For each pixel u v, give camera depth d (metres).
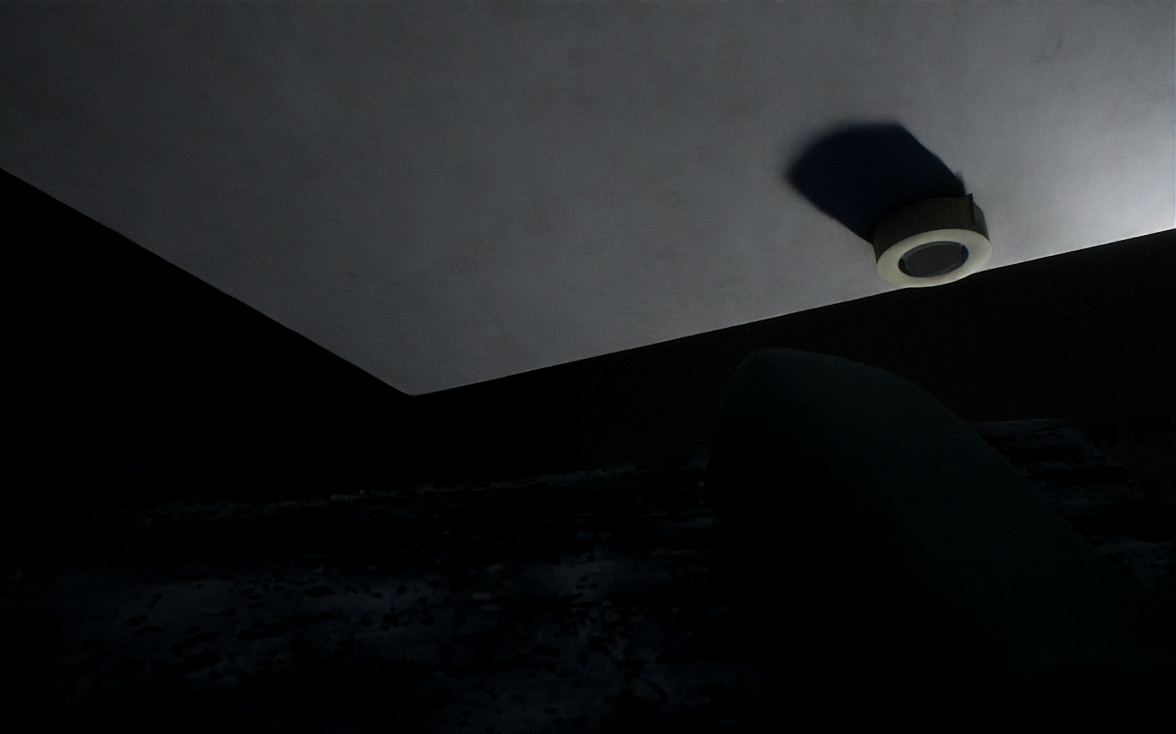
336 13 0.323
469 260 0.478
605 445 1.891
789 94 0.354
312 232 0.458
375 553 0.063
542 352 0.581
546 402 2.584
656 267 0.479
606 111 0.366
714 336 1.865
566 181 0.411
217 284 0.511
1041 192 0.407
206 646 0.054
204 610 0.056
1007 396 1.504
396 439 2.922
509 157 0.396
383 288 0.509
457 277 0.495
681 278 0.488
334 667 0.052
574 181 0.411
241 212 0.443
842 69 0.340
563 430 2.794
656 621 0.057
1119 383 1.422
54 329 1.980
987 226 0.433
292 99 0.366
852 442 0.050
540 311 0.529
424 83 0.355
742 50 0.333
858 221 0.433
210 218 0.449
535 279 0.494
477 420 2.737
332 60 0.345
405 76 0.352
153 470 1.870
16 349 1.896
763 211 0.428
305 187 0.422
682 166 0.398
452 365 0.605
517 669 0.053
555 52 0.337
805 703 0.051
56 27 0.334
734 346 1.829
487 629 0.057
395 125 0.379
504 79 0.351
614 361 1.975
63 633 0.054
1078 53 0.329
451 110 0.369
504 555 0.064
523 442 2.909
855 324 1.708
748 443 0.056
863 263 0.468
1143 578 0.064
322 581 0.060
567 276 0.490
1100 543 0.070
